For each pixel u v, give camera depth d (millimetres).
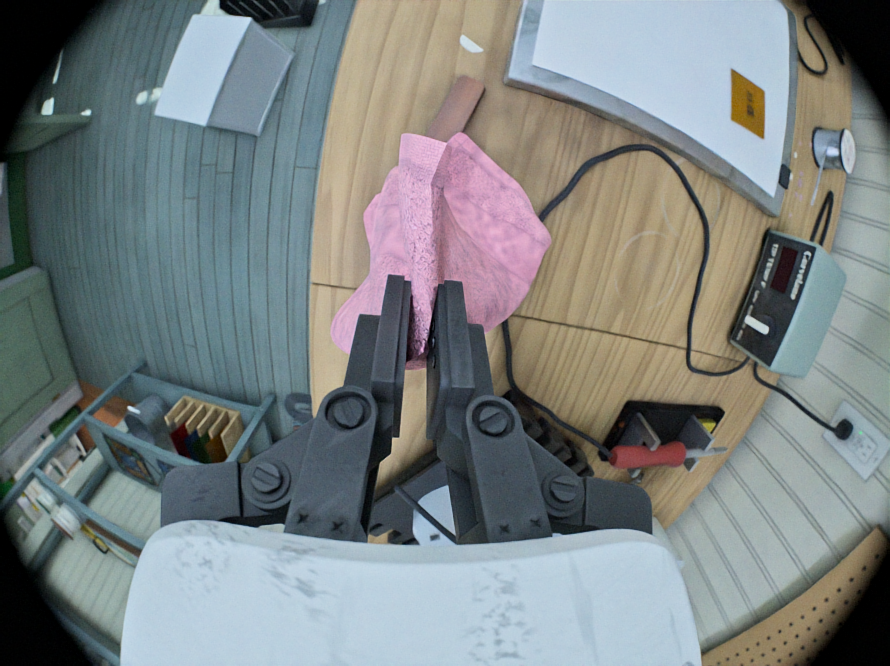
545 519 51
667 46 155
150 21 506
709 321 296
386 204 164
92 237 905
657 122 190
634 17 146
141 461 851
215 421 1179
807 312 201
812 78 144
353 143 213
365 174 224
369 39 174
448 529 270
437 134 206
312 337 283
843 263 241
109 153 752
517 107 205
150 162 826
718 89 167
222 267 1066
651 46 157
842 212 230
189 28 422
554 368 310
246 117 740
